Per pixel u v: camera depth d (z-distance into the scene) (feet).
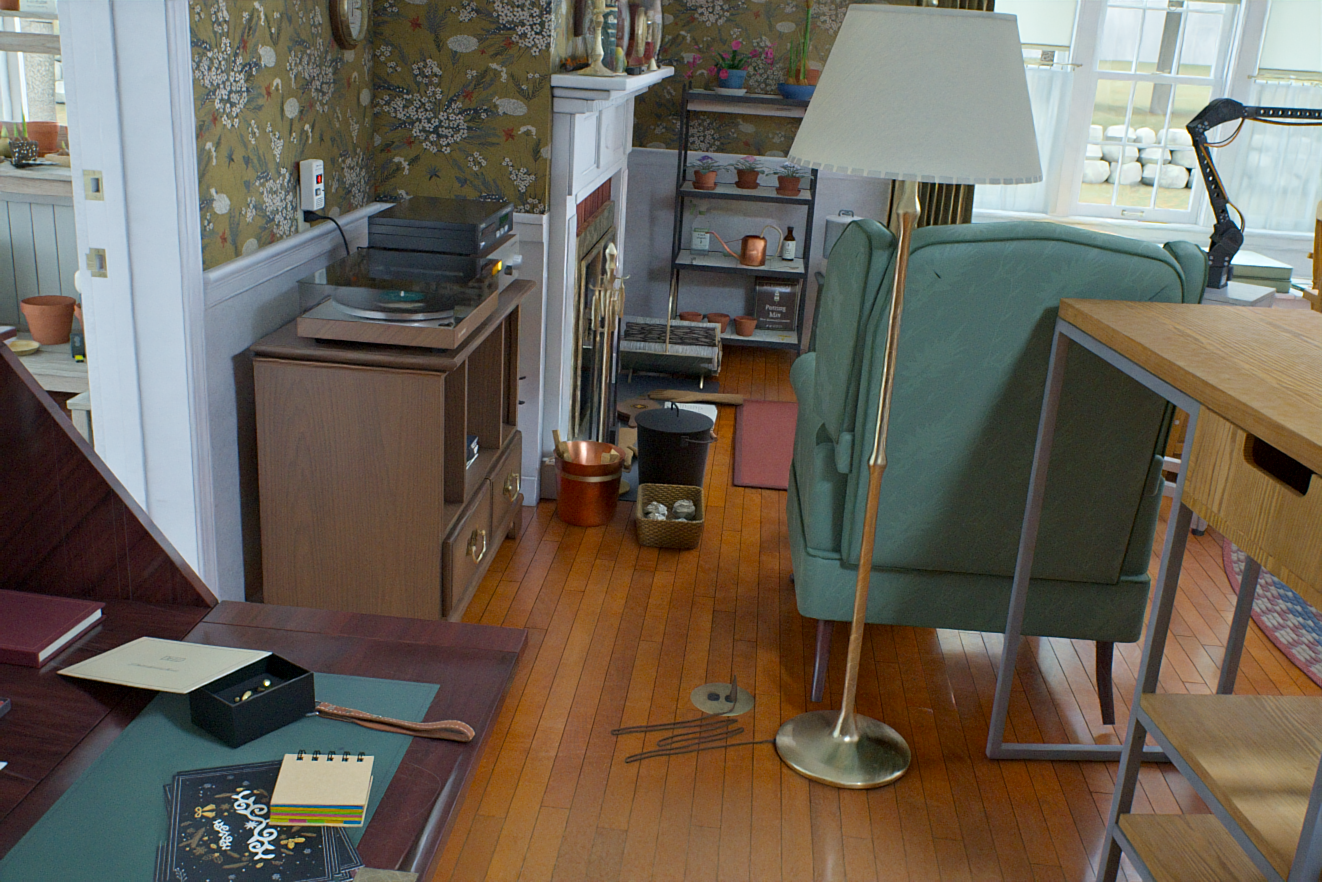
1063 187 20.539
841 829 7.755
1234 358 6.358
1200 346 6.579
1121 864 7.574
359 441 8.740
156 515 8.490
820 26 18.272
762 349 19.521
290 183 9.668
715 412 15.979
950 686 9.559
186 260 7.955
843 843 7.601
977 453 8.312
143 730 3.827
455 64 11.353
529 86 11.359
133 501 4.579
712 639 10.054
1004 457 8.314
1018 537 8.581
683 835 7.575
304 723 3.923
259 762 3.701
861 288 8.049
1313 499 4.987
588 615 10.325
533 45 11.246
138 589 4.637
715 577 11.207
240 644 4.384
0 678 4.067
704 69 18.590
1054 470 8.337
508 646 4.497
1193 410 5.983
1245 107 12.247
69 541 4.600
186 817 3.425
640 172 19.129
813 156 6.990
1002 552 8.641
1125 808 6.624
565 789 7.954
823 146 6.948
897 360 8.047
